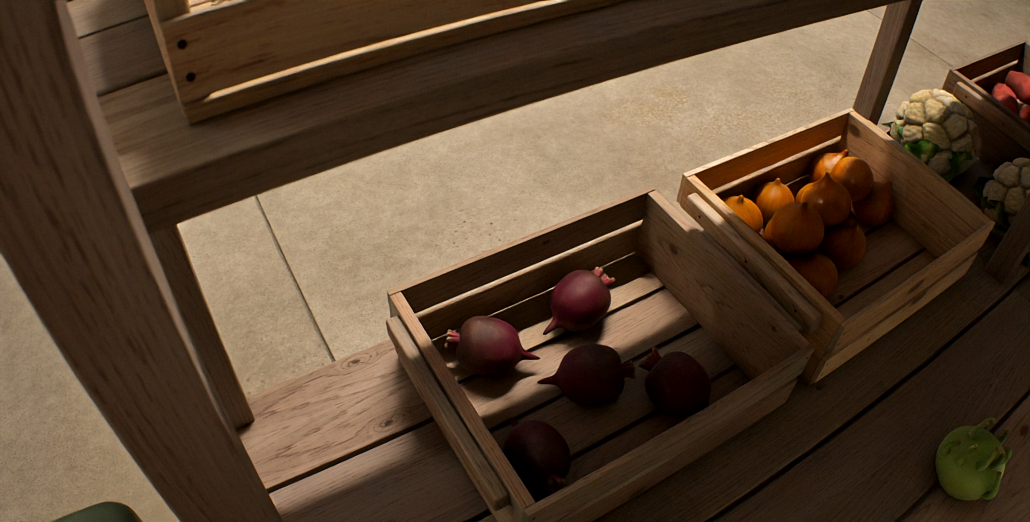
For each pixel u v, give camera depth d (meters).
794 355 0.764
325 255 1.199
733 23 0.365
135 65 0.345
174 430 0.256
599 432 0.821
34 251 0.180
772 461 0.806
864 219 1.057
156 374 0.234
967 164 1.142
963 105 1.139
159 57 0.350
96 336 0.210
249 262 1.181
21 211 0.171
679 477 0.791
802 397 0.868
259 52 0.279
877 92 1.118
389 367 0.882
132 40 0.376
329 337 1.083
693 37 0.355
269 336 1.078
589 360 0.812
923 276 0.859
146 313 0.216
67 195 0.177
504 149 1.408
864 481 0.785
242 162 0.268
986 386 0.878
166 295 0.230
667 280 0.968
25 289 0.186
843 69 1.696
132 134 0.283
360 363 0.884
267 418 0.822
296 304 1.124
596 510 0.722
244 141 0.270
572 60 0.325
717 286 0.874
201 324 0.684
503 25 0.338
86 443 0.924
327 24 0.289
